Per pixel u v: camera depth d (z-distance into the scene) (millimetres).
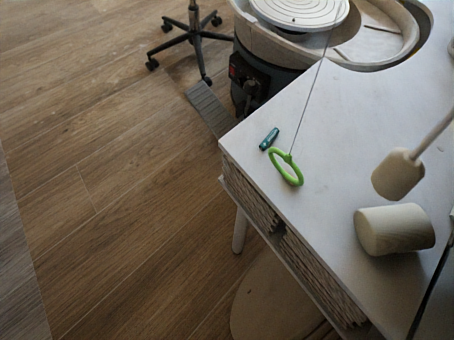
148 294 707
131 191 892
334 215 369
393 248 315
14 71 1271
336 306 373
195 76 1269
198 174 936
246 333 537
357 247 342
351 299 332
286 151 435
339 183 400
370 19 836
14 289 711
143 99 1166
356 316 342
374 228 319
